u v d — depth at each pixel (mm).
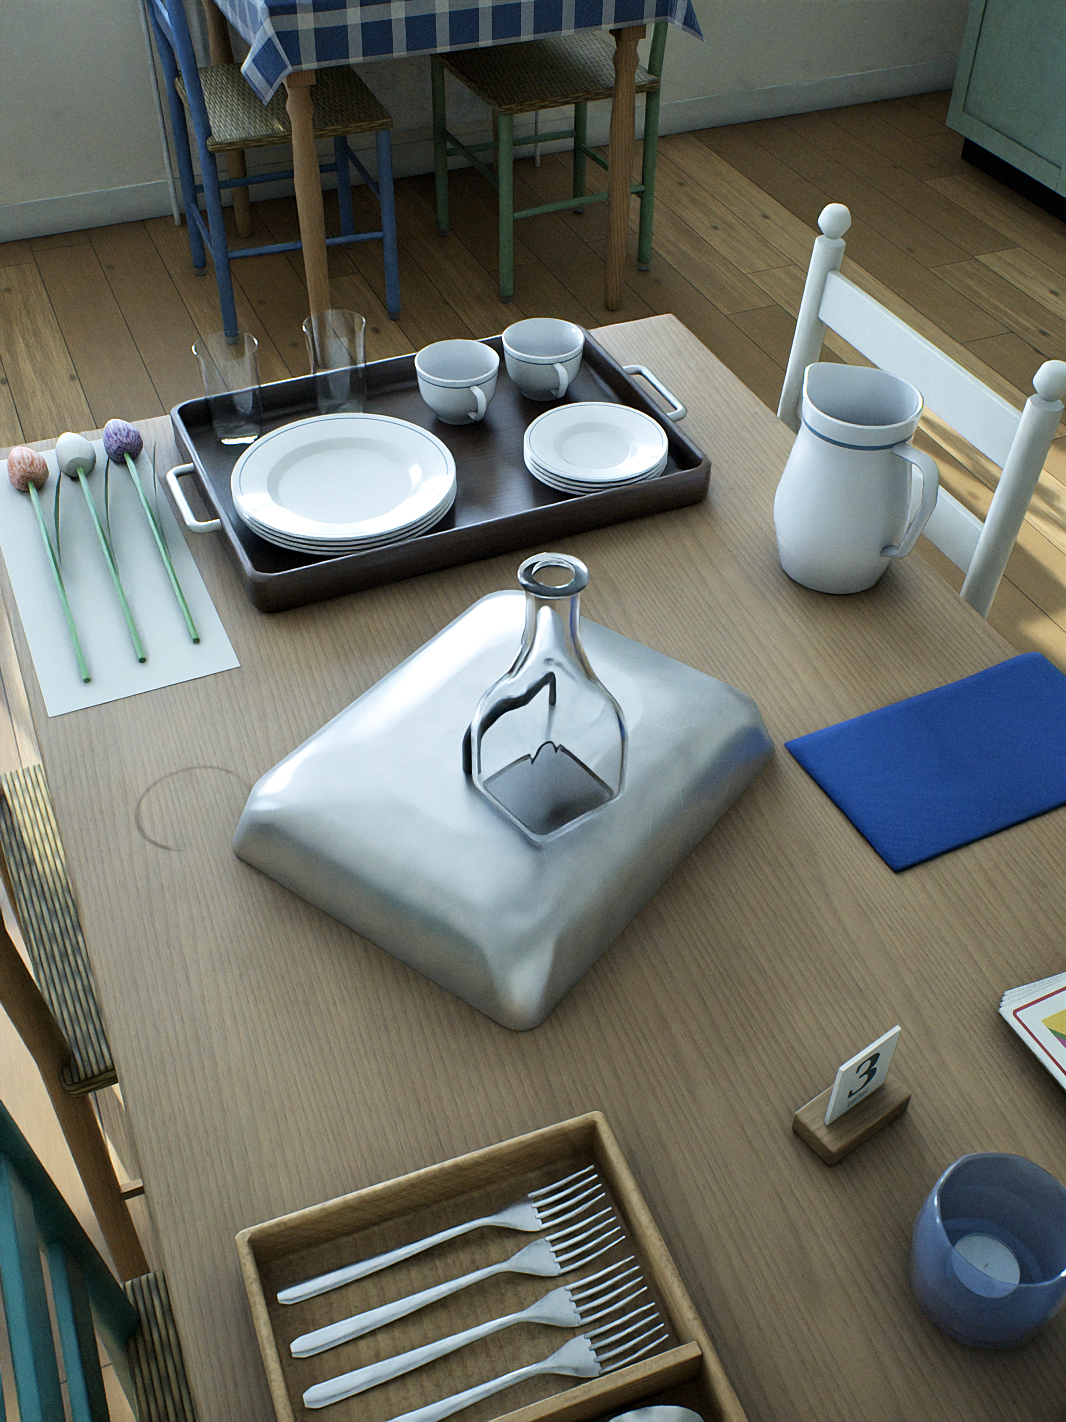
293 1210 849
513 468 1413
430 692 1080
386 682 1094
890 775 1111
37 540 1334
